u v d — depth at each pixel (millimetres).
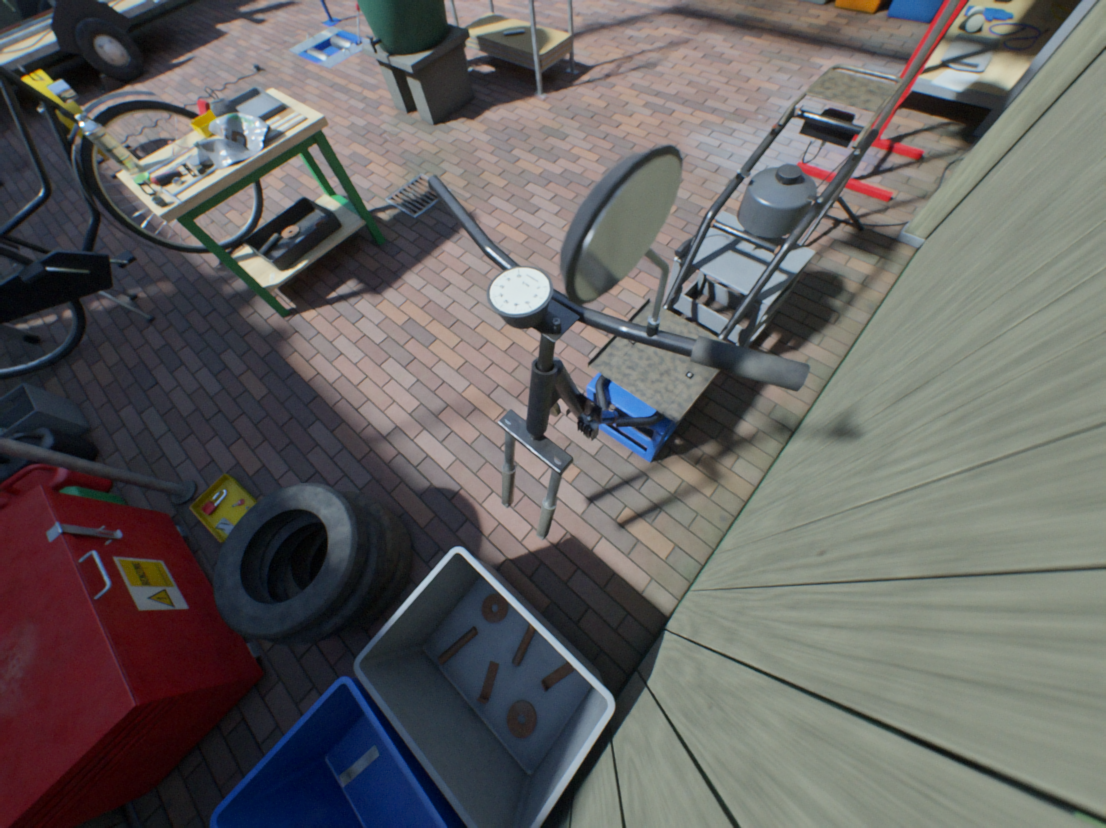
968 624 289
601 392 1236
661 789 534
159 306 2097
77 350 2012
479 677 1188
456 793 811
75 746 847
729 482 1378
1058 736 201
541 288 452
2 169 2975
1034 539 289
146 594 1138
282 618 989
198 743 1192
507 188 2243
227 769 1156
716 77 2534
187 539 1490
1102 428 300
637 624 1213
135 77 3458
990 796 210
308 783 1042
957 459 438
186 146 1587
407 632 1069
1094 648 212
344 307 1954
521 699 1152
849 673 363
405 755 866
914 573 377
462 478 1487
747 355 406
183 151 1558
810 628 472
